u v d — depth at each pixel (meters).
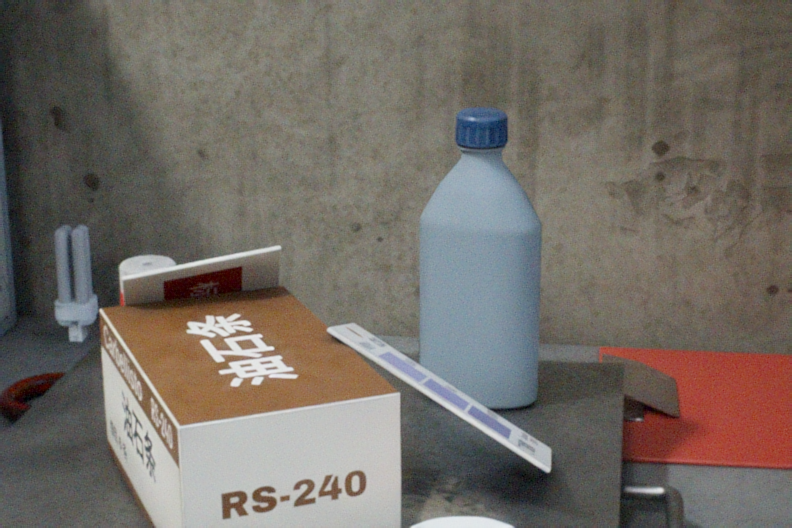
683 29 1.232
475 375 1.003
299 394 0.787
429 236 0.997
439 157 1.296
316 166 1.315
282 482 0.776
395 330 1.348
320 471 0.783
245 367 0.825
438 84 1.277
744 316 1.294
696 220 1.276
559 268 1.308
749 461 1.064
